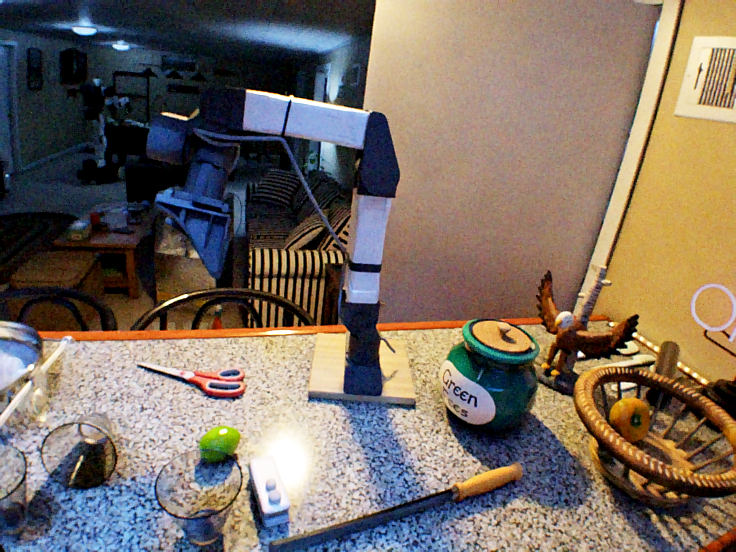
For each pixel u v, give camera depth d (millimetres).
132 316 2699
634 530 532
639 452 535
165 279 2797
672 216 1036
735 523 540
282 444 607
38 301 1006
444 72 1189
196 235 549
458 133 1242
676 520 550
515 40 1127
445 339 974
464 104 1211
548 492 588
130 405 622
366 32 3613
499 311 1417
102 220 3087
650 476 512
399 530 502
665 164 1053
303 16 3239
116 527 434
